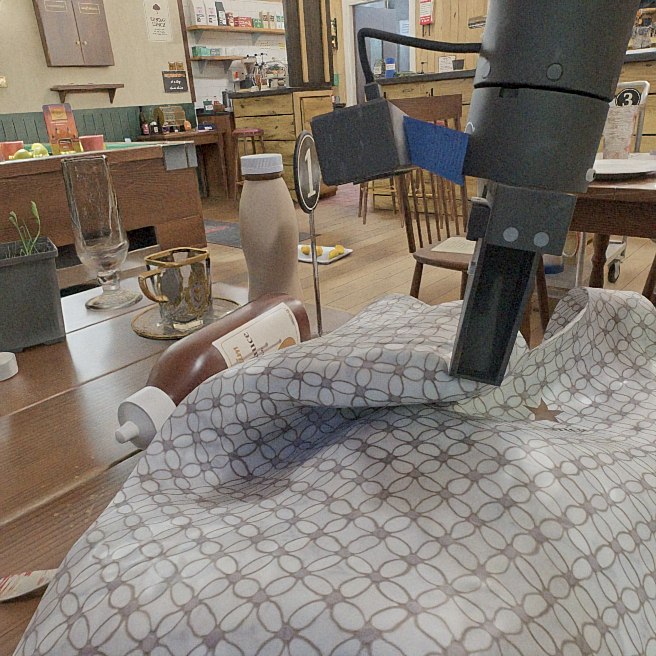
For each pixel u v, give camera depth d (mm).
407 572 211
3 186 2126
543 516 247
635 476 295
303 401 316
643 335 450
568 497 259
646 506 280
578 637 208
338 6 6917
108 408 461
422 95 4485
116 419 443
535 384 406
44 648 220
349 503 258
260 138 5473
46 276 572
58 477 376
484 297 269
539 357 396
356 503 256
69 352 578
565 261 2522
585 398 412
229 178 6343
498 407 396
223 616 201
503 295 266
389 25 7366
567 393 414
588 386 419
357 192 6200
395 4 8324
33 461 396
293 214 559
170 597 217
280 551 230
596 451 301
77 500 352
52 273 575
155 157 2555
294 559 223
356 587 202
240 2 6505
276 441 355
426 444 288
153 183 2584
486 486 257
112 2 5443
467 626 189
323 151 211
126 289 774
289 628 191
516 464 270
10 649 256
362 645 181
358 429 312
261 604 201
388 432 304
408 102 1858
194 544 247
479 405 391
